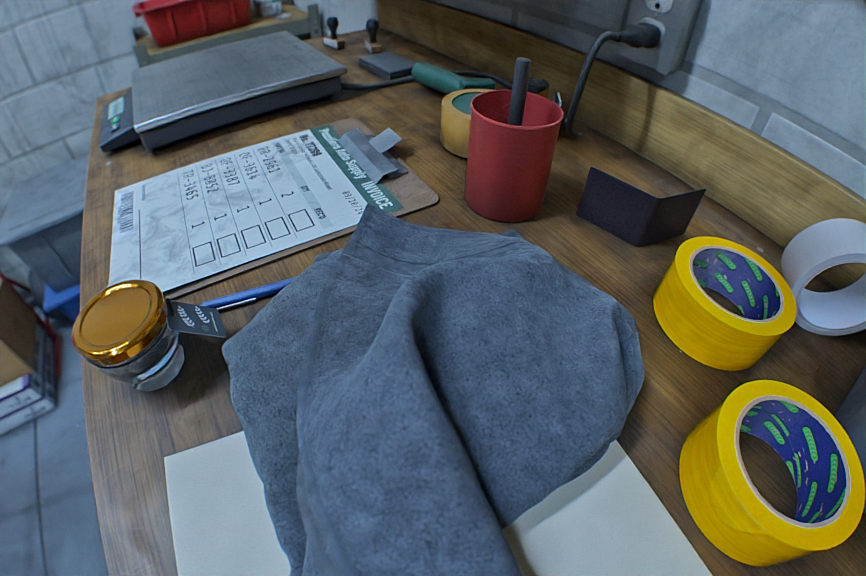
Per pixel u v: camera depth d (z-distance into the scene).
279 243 0.361
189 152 0.487
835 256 0.256
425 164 0.463
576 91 0.407
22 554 0.820
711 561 0.193
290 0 1.316
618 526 0.207
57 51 1.008
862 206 0.298
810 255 0.279
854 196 0.304
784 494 0.215
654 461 0.237
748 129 0.379
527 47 0.577
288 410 0.223
